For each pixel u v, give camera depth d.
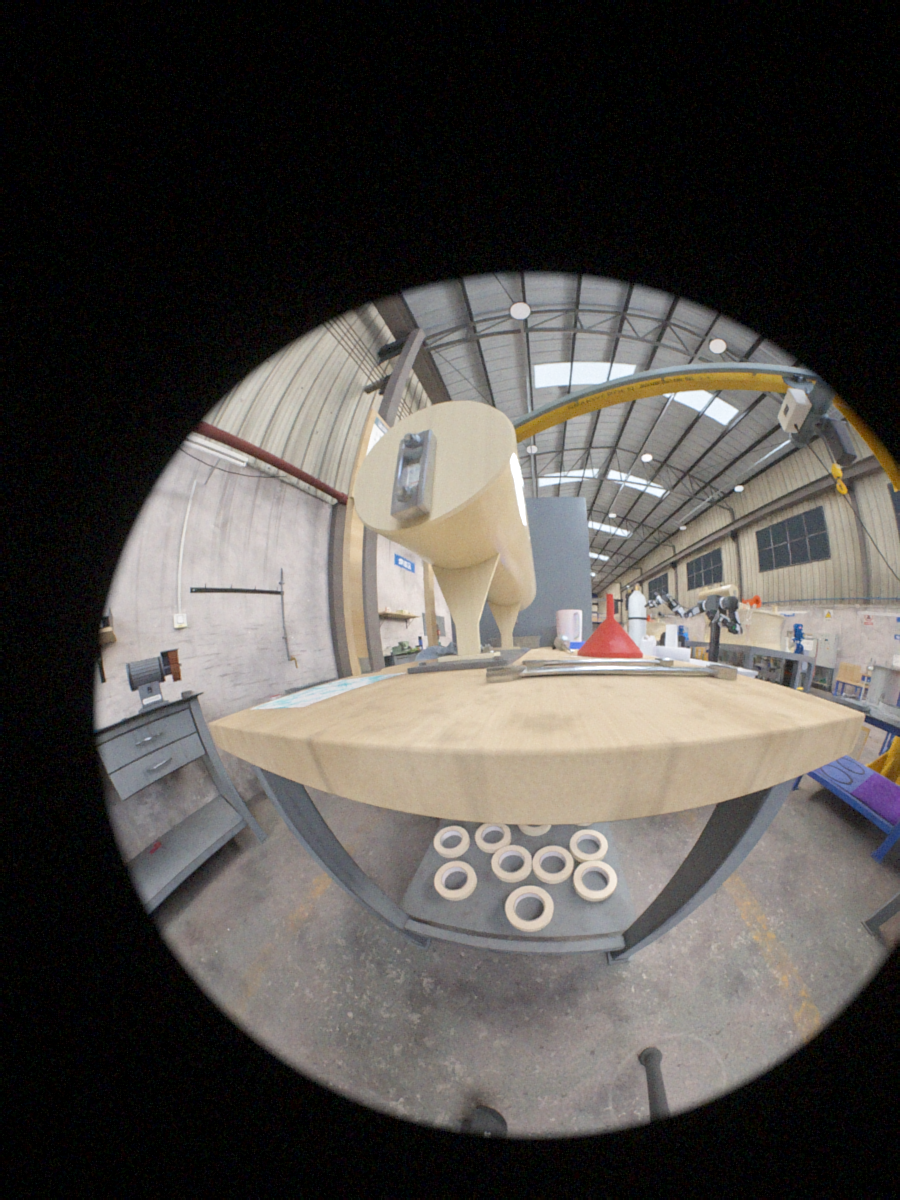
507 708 0.104
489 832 0.656
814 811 0.494
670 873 0.552
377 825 0.808
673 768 0.063
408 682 0.208
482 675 0.217
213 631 0.434
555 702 0.111
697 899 0.165
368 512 0.146
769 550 3.804
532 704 0.109
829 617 2.369
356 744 0.068
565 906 0.396
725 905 0.359
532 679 0.179
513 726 0.082
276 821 0.622
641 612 2.118
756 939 0.204
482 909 0.389
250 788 0.703
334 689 0.207
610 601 0.399
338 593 1.498
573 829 0.657
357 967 0.217
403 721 0.091
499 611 0.683
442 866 0.489
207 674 0.432
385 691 0.168
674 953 0.284
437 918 0.349
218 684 0.520
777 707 0.082
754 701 0.096
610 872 0.460
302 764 0.076
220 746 0.097
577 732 0.074
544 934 0.327
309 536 1.010
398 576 2.558
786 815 0.572
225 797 0.450
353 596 0.336
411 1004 0.172
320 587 1.324
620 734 0.070
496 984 0.270
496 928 0.341
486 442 0.120
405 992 0.200
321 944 0.230
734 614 1.034
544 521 0.999
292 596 1.044
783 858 0.397
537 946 0.300
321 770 0.075
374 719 0.095
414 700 0.129
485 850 0.571
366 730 0.080
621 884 0.435
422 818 0.898
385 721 0.091
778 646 1.891
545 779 0.066
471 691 0.145
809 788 0.641
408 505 0.130
